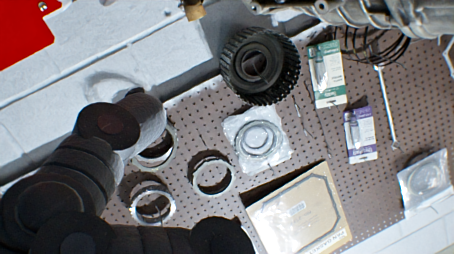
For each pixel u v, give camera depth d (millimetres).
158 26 978
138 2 938
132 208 1089
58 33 922
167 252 100
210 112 1075
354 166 1290
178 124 1065
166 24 980
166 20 975
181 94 1031
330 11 673
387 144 1287
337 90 1113
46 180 111
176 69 1032
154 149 1078
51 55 938
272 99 1008
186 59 1027
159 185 1109
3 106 962
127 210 1137
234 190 1205
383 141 1278
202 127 1087
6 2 342
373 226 1435
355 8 630
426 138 1321
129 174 1090
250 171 1182
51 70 954
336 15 680
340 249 1440
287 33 1069
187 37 1004
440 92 1254
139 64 1005
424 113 1273
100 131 134
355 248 1506
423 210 1417
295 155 1210
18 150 1016
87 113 137
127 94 164
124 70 997
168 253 100
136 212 1122
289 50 988
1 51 347
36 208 100
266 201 1216
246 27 1032
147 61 1004
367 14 612
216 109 1082
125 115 145
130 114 147
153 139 159
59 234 90
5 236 96
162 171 1148
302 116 1157
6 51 349
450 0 474
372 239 1510
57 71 961
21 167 1033
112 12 933
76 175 117
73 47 943
